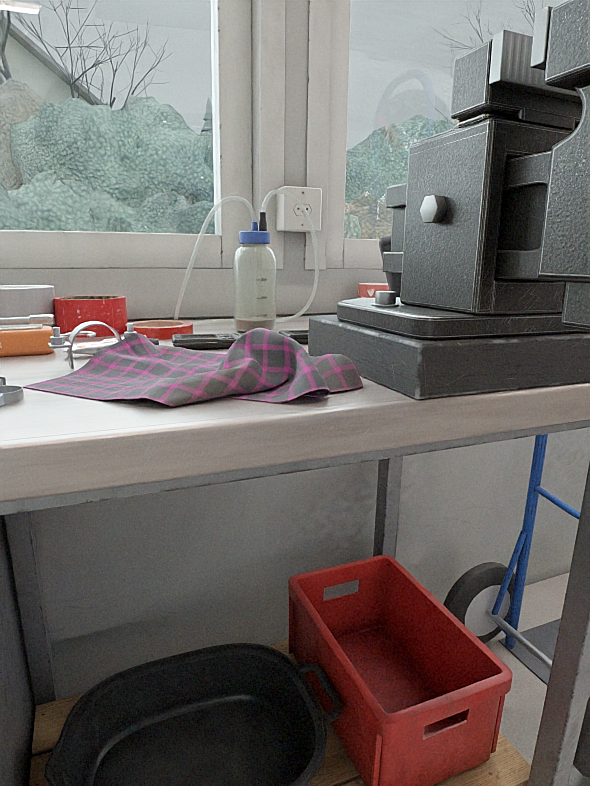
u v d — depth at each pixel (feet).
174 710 3.190
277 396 1.459
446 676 3.234
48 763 2.484
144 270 3.215
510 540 5.126
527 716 3.803
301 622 3.469
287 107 3.297
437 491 4.590
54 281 3.039
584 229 1.157
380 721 2.442
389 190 1.965
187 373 1.683
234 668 3.288
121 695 3.026
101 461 1.145
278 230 3.444
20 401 1.400
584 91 1.121
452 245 1.546
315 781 2.789
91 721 2.867
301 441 1.325
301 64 3.263
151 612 3.814
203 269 3.351
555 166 1.213
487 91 1.334
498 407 1.554
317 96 3.338
